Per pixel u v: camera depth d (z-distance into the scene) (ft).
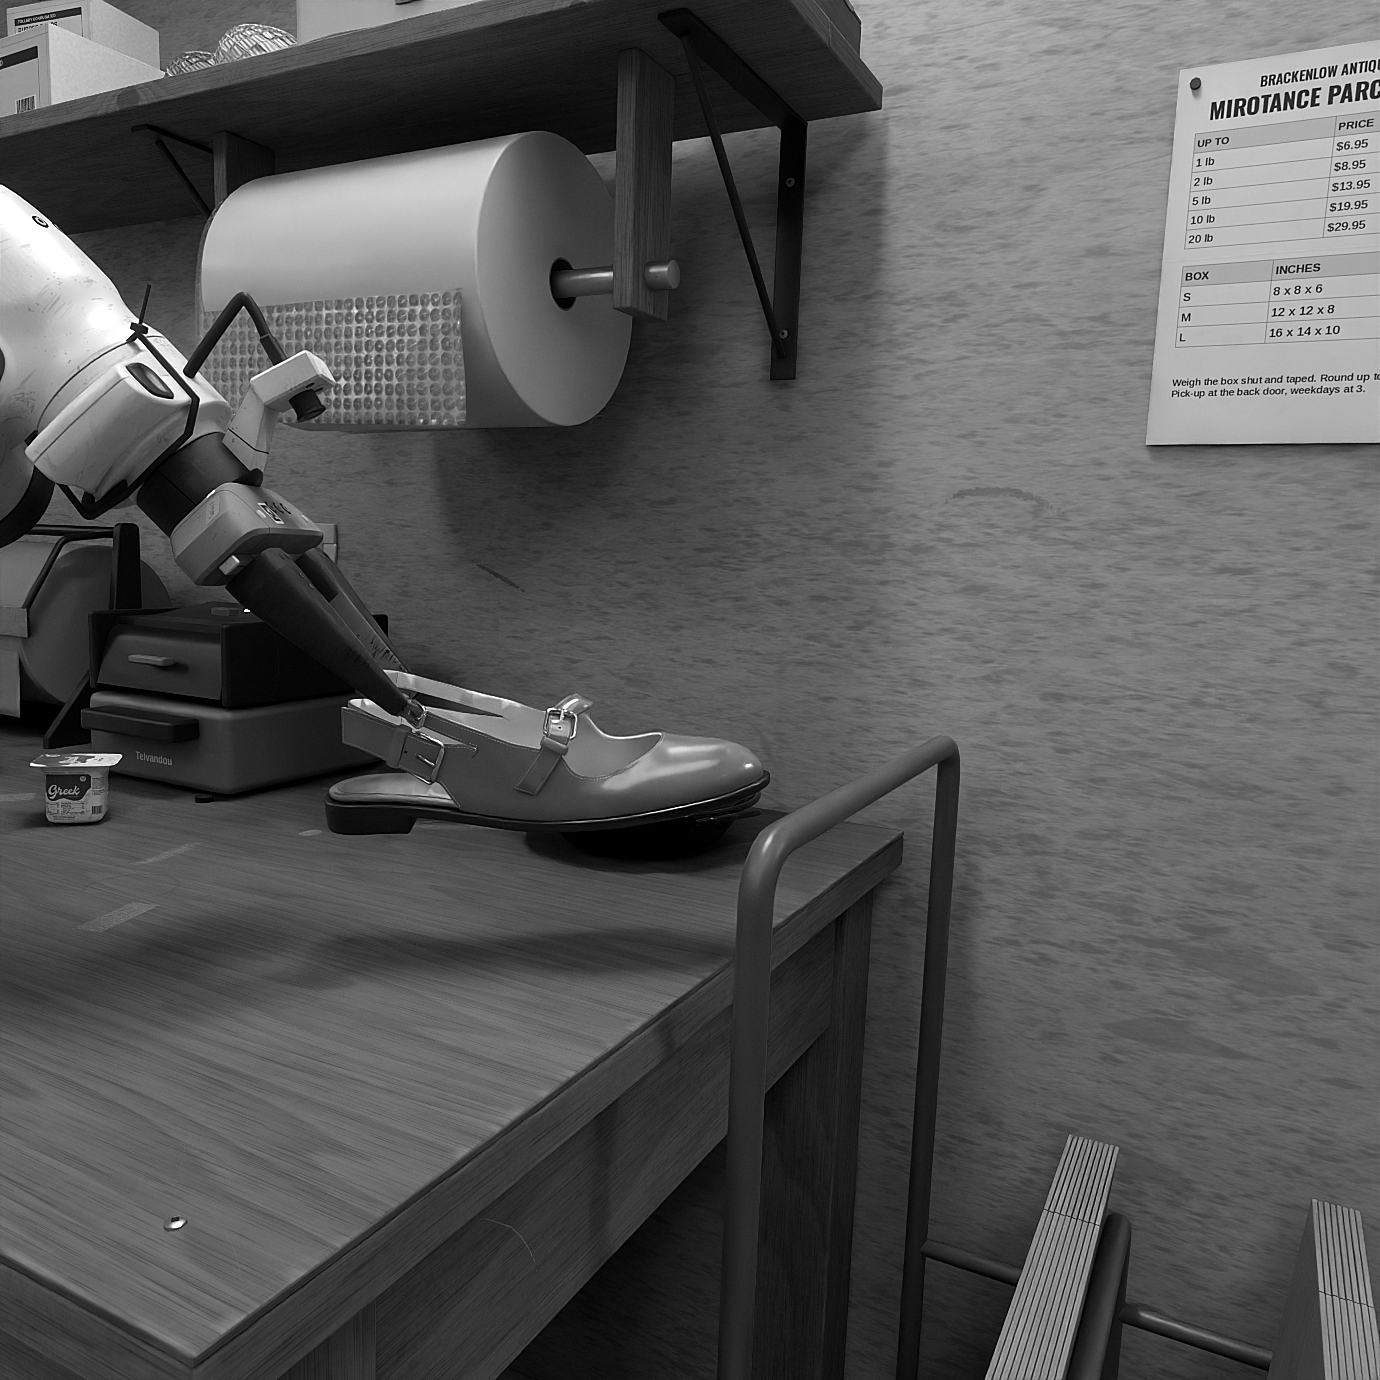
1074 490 2.966
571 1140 1.899
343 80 2.981
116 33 3.814
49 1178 1.379
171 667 3.374
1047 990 3.145
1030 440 3.005
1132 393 2.873
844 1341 3.438
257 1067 1.681
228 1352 1.133
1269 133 2.659
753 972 1.911
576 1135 1.912
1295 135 2.634
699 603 3.531
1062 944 3.111
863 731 3.319
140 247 4.564
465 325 2.750
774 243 3.284
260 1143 1.474
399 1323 1.530
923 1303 3.430
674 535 3.546
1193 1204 3.021
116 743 3.484
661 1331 3.914
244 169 3.457
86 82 3.617
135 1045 1.738
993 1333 3.333
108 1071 1.653
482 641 3.955
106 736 3.503
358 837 2.962
